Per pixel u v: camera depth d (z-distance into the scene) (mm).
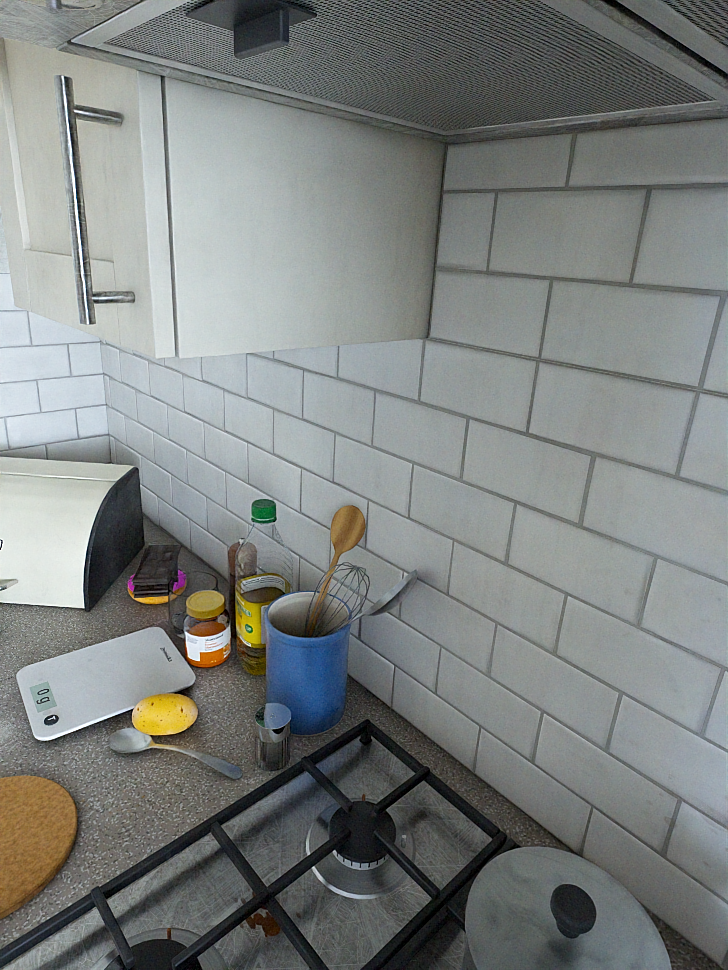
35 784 728
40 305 683
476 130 561
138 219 464
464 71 384
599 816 658
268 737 758
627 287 527
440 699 812
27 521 1094
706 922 591
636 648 587
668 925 624
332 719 844
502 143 584
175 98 442
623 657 599
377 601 799
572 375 579
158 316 483
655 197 494
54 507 1111
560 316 575
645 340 523
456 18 297
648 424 535
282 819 709
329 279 584
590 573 607
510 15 289
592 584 608
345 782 763
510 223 594
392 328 661
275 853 669
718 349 483
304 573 994
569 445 598
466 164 617
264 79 432
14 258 719
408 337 682
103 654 948
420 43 336
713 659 535
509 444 648
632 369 536
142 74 424
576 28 301
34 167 630
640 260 513
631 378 540
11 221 698
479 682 751
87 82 500
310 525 952
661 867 615
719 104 422
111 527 1146
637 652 587
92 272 553
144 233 462
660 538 548
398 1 281
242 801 690
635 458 550
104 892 588
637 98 423
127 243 487
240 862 623
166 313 487
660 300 508
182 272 484
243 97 476
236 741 823
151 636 997
